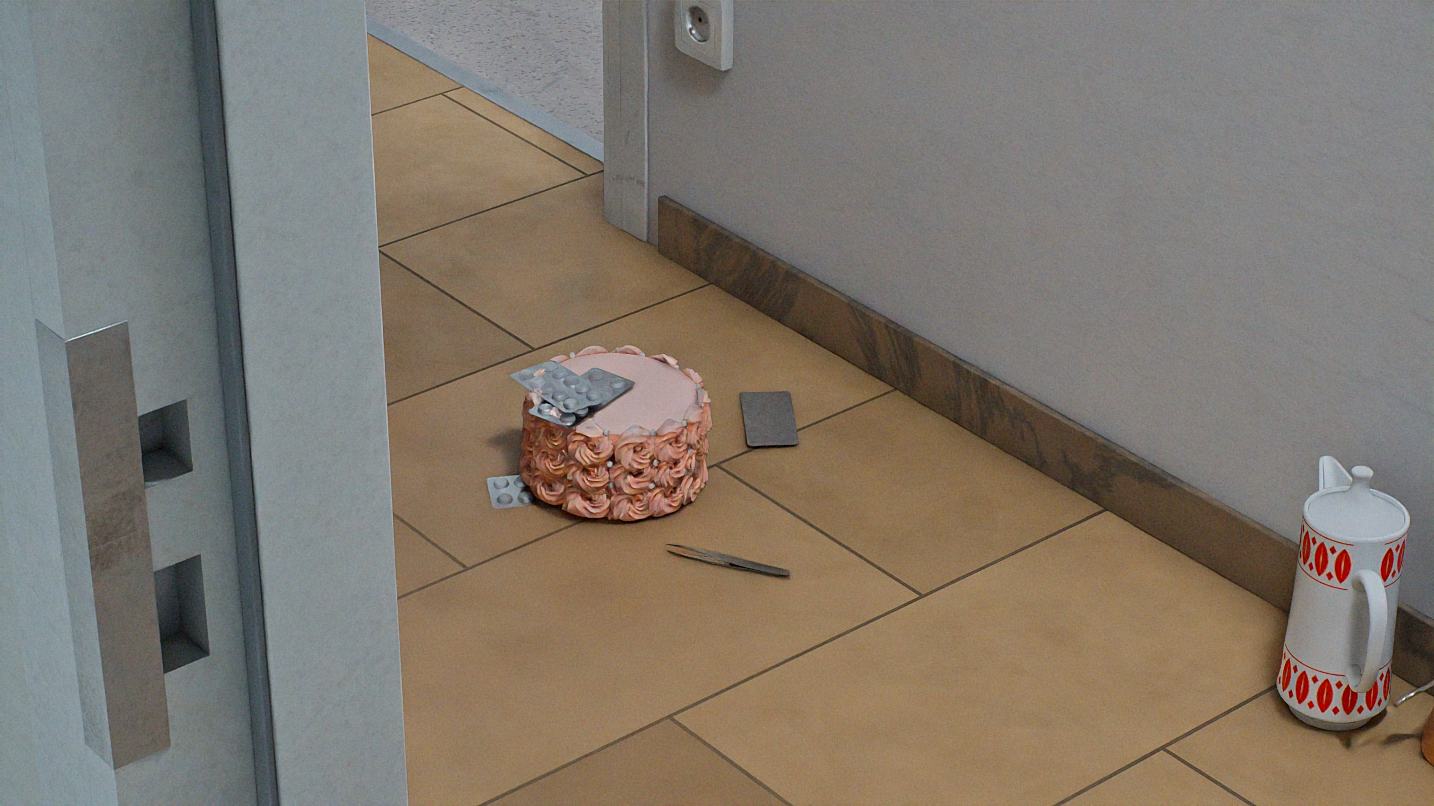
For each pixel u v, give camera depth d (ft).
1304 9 8.300
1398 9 8.041
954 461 9.823
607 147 11.148
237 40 3.090
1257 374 8.895
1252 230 8.723
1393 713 8.636
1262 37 8.454
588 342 10.495
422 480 9.692
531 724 8.554
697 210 10.861
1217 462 9.149
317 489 3.404
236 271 3.217
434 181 11.591
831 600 9.114
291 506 3.389
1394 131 8.186
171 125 3.128
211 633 3.440
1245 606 9.105
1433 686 8.690
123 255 3.153
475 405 10.110
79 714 3.457
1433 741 8.385
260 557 3.396
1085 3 8.964
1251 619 9.045
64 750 3.531
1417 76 8.063
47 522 3.347
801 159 10.286
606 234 11.215
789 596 9.131
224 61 3.092
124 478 3.268
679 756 8.430
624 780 8.332
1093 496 9.600
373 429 3.423
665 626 8.986
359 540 3.477
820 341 10.476
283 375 3.306
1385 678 8.496
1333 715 8.487
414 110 12.155
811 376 10.301
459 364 10.352
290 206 3.219
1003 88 9.368
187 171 3.164
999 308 9.719
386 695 3.605
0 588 3.582
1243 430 9.016
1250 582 9.155
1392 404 8.511
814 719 8.587
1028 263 9.538
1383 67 8.145
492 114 12.128
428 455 9.827
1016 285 9.617
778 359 10.402
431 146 11.863
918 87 9.685
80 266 3.124
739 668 8.801
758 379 10.280
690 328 10.589
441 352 10.424
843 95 9.997
